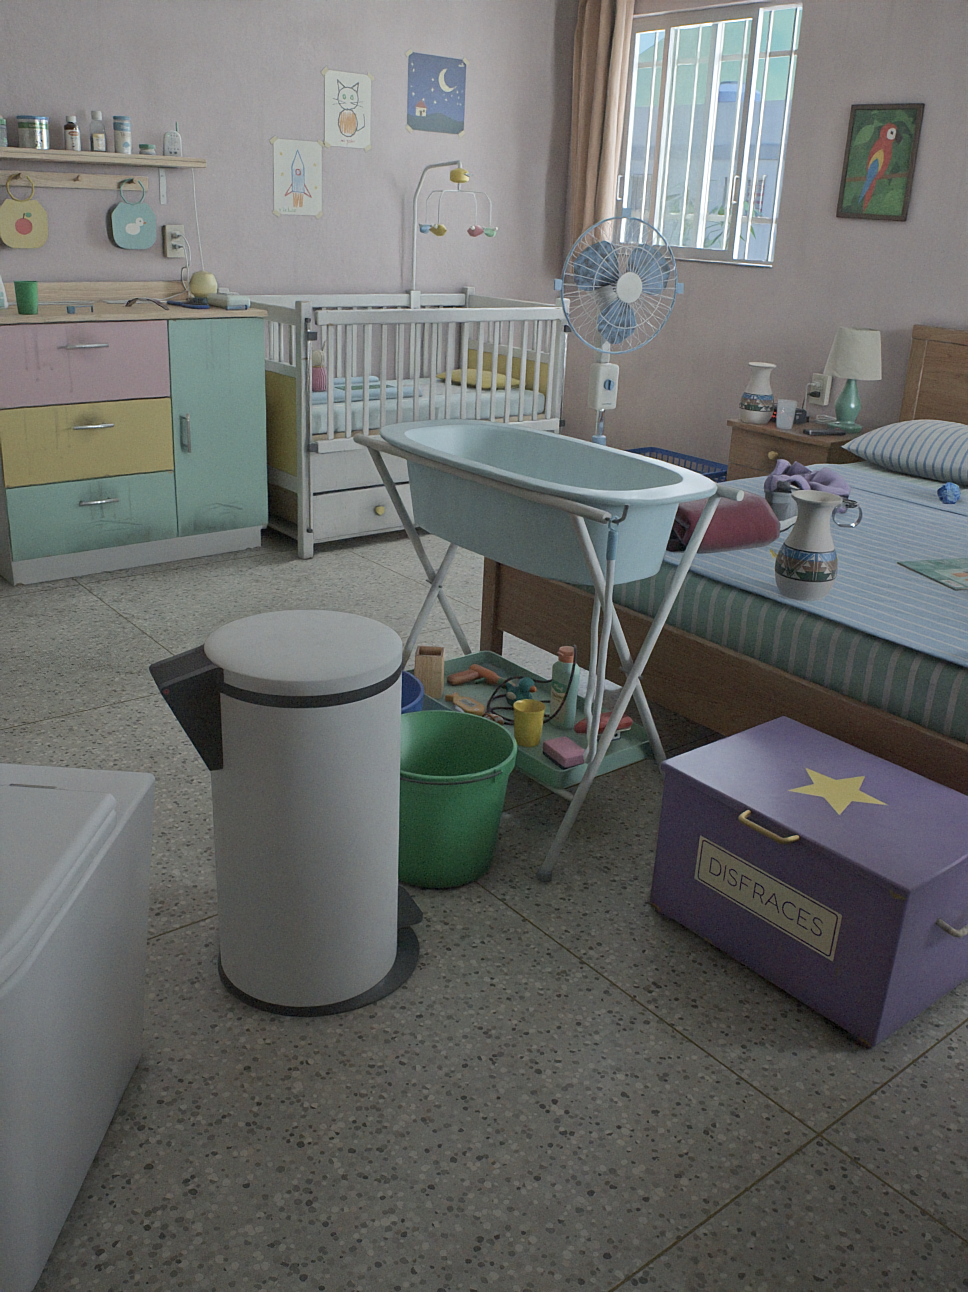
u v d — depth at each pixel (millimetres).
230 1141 1536
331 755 1636
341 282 4626
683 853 2009
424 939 1998
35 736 2673
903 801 1896
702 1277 1364
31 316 3409
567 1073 1696
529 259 5205
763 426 4096
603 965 1951
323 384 4290
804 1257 1396
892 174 3930
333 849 1695
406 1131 1571
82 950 1295
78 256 3930
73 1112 1358
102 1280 1317
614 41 4620
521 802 2487
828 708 2208
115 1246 1364
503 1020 1804
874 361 3954
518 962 1948
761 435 4105
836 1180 1517
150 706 2866
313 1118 1585
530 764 2267
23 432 3515
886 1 3819
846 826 1807
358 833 1710
